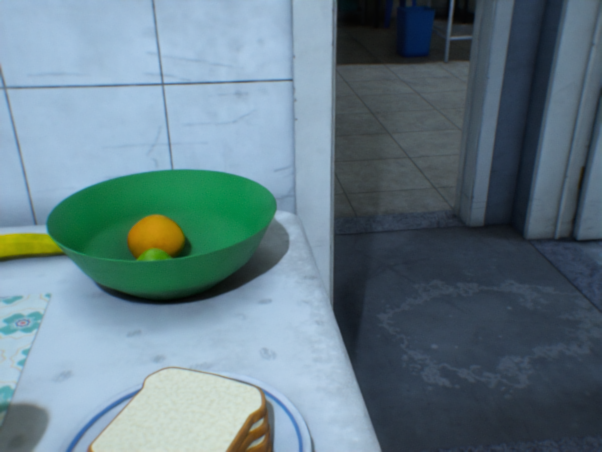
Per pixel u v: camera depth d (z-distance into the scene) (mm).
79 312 742
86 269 708
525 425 1582
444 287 2140
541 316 1992
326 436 567
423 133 3596
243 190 863
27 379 640
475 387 1700
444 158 3236
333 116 970
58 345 688
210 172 888
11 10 850
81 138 931
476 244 2411
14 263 845
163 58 900
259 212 829
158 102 924
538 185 2344
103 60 890
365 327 1937
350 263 2285
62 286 793
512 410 1627
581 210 2371
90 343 690
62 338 698
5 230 931
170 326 715
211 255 683
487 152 2413
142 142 946
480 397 1667
